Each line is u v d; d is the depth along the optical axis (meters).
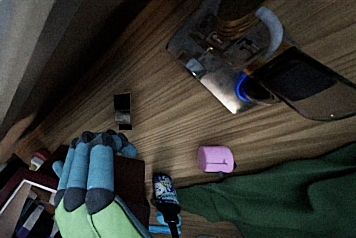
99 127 0.284
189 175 0.272
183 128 0.217
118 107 0.187
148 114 0.225
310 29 0.119
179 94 0.189
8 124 0.214
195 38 0.138
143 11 0.152
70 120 0.303
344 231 0.158
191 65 0.125
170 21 0.149
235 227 0.317
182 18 0.144
